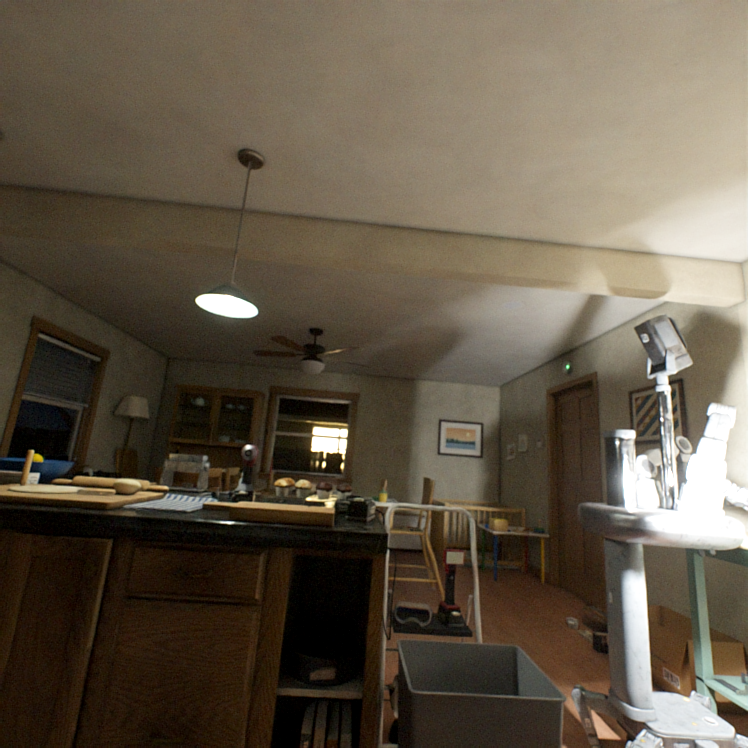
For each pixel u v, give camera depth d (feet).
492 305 11.187
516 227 7.593
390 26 4.290
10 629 3.443
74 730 3.344
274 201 7.371
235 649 3.523
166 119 5.723
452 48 4.465
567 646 9.217
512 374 18.642
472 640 9.147
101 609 3.579
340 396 20.556
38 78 5.228
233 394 19.259
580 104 5.014
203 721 3.398
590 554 12.761
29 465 4.651
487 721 3.228
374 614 3.715
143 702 3.398
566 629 10.259
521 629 10.029
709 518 4.980
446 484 20.068
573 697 5.690
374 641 3.669
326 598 5.520
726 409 5.633
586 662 8.476
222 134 5.915
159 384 19.751
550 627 10.313
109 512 3.746
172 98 5.373
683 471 6.591
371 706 3.561
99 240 7.613
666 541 4.913
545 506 15.410
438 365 18.046
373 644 3.663
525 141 5.630
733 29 4.075
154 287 11.731
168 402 20.003
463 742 3.194
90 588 3.546
